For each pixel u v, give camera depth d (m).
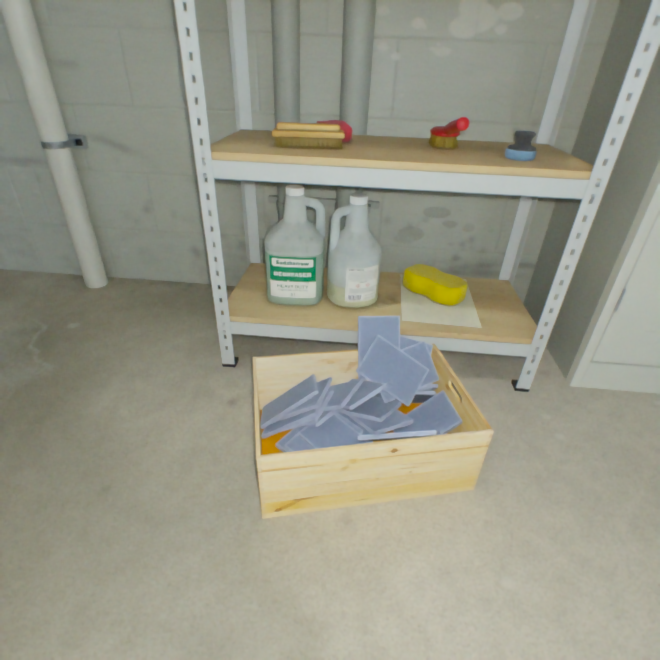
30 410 1.039
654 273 0.989
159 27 1.208
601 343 1.102
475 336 1.083
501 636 0.659
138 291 1.576
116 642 0.636
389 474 0.808
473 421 0.855
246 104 1.164
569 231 1.252
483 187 0.886
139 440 0.970
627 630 0.672
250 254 1.404
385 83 1.229
